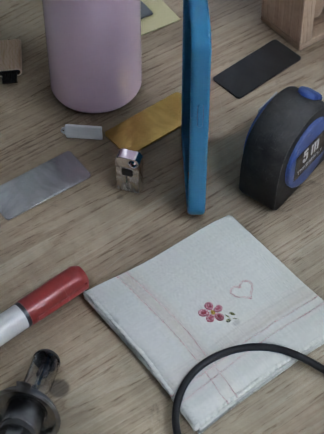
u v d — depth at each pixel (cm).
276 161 73.1
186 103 78.3
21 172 79.0
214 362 68.0
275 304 70.9
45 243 74.8
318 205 76.9
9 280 72.9
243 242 74.2
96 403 66.9
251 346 68.2
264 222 76.0
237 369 67.7
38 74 85.5
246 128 81.7
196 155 70.7
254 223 75.9
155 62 86.3
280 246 74.6
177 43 87.7
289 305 70.8
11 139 81.0
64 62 79.1
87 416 66.3
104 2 74.4
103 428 65.8
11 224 75.9
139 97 83.8
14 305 69.6
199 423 65.5
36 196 77.3
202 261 73.2
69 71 79.5
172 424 65.1
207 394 66.5
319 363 67.8
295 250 74.4
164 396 67.2
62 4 74.9
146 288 71.8
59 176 78.5
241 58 86.6
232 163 79.4
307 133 73.0
